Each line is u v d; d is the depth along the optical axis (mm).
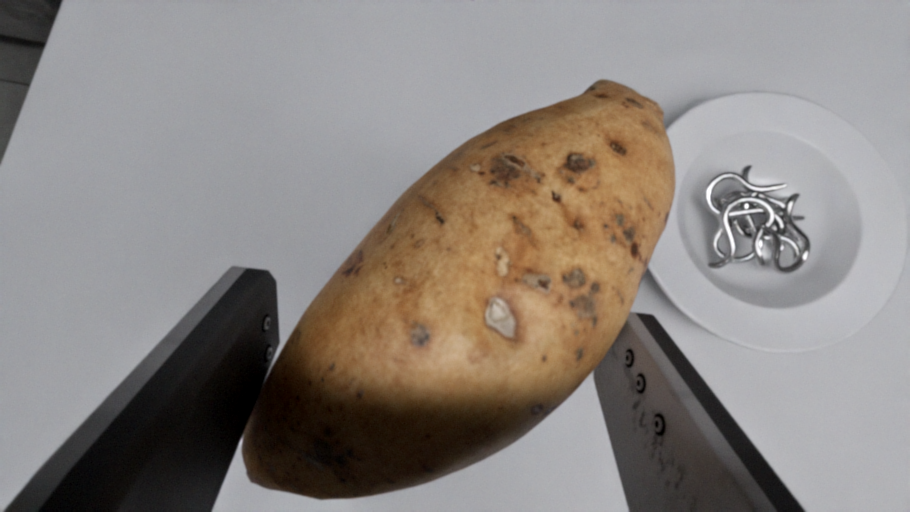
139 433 55
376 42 382
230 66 381
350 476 81
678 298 307
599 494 326
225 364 73
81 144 372
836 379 335
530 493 326
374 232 92
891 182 317
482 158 88
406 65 379
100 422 56
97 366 345
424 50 380
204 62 382
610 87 102
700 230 341
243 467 332
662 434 78
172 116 375
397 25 384
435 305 73
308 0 389
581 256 79
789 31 378
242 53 383
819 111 326
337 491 84
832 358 337
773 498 59
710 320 305
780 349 301
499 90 374
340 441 76
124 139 372
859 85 370
